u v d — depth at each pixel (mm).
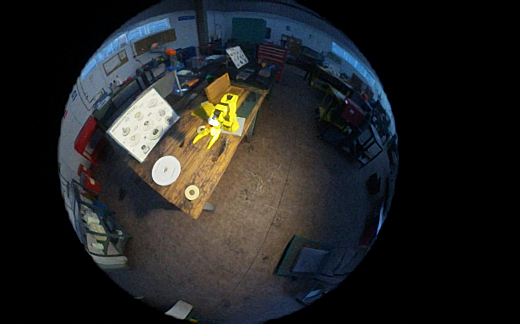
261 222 1163
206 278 837
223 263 944
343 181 1304
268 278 805
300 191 1307
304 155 1558
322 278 581
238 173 1460
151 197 1311
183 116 832
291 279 740
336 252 777
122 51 1082
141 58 1737
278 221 1154
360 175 1304
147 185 1390
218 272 885
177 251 998
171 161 617
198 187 570
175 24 1673
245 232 1118
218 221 1186
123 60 1308
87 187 965
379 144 717
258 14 2192
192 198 540
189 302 573
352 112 983
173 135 742
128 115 543
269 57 2111
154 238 1051
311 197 1254
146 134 647
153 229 1108
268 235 1084
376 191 920
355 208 1044
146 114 631
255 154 1587
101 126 1655
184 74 1319
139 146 619
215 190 1362
